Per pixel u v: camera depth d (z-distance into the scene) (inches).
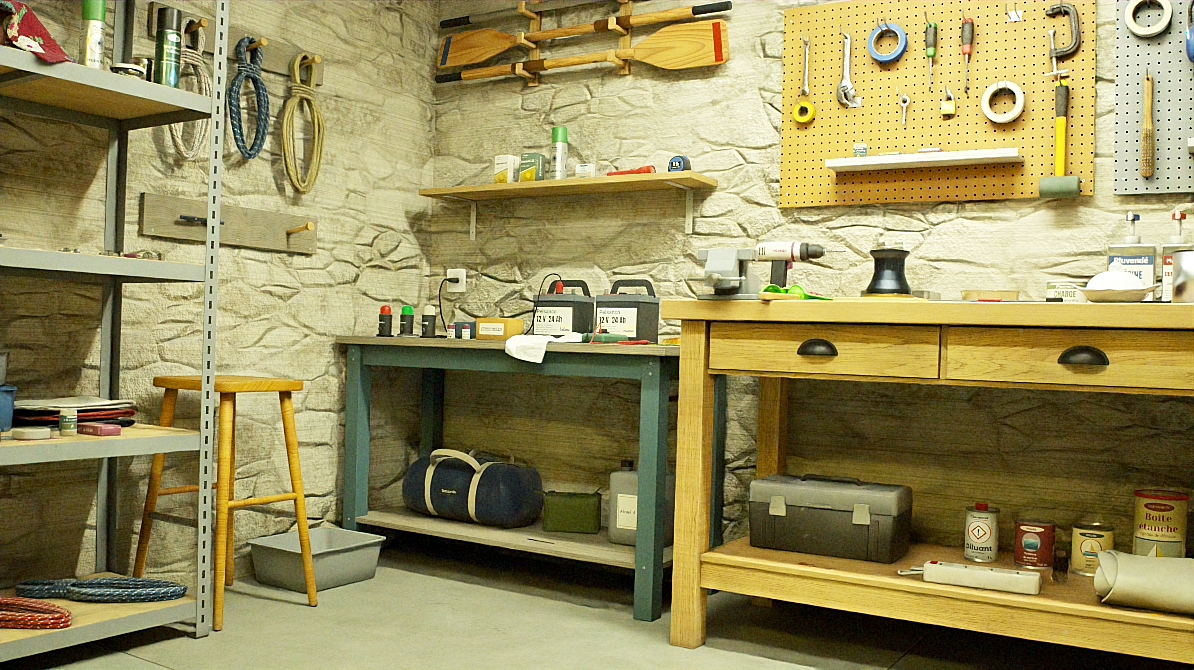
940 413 115.62
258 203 128.16
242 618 109.25
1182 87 102.10
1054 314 84.66
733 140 129.73
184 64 118.24
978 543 103.99
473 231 151.30
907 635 110.97
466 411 151.80
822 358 97.62
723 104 130.54
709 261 100.06
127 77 92.98
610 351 115.78
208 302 101.32
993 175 112.01
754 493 108.73
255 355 128.47
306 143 134.52
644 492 114.53
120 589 99.40
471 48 149.29
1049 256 109.69
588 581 132.51
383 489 148.72
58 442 88.49
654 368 114.12
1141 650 82.95
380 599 119.70
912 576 96.47
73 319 107.62
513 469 134.44
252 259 127.64
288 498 113.41
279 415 132.00
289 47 130.40
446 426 153.78
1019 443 111.03
